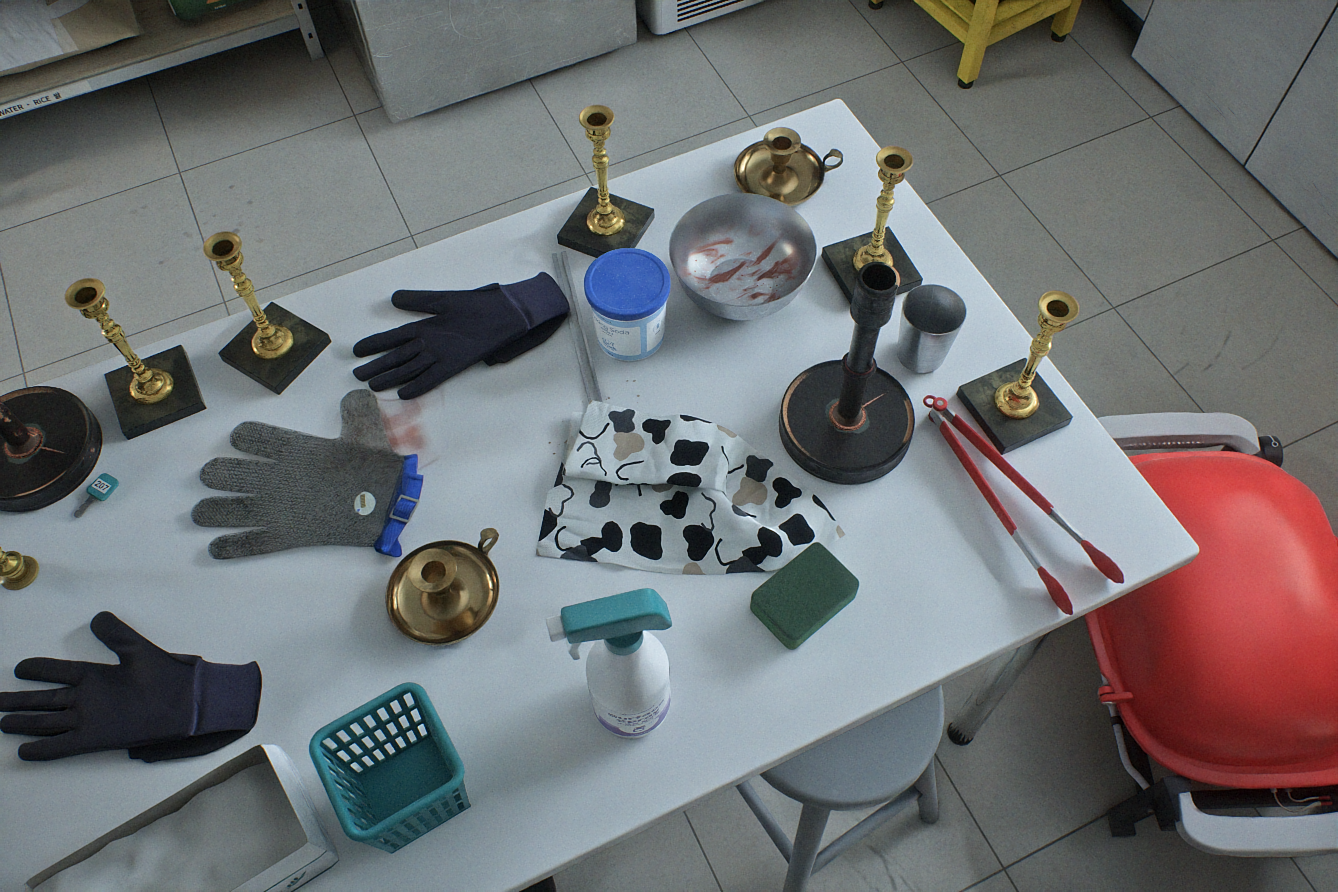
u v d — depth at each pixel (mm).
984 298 1345
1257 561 1574
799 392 1250
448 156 2503
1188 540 1179
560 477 1227
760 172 1452
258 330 1285
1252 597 1548
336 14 2754
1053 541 1181
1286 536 1595
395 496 1217
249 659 1129
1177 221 2372
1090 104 2553
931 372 1292
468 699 1104
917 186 2434
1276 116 2303
